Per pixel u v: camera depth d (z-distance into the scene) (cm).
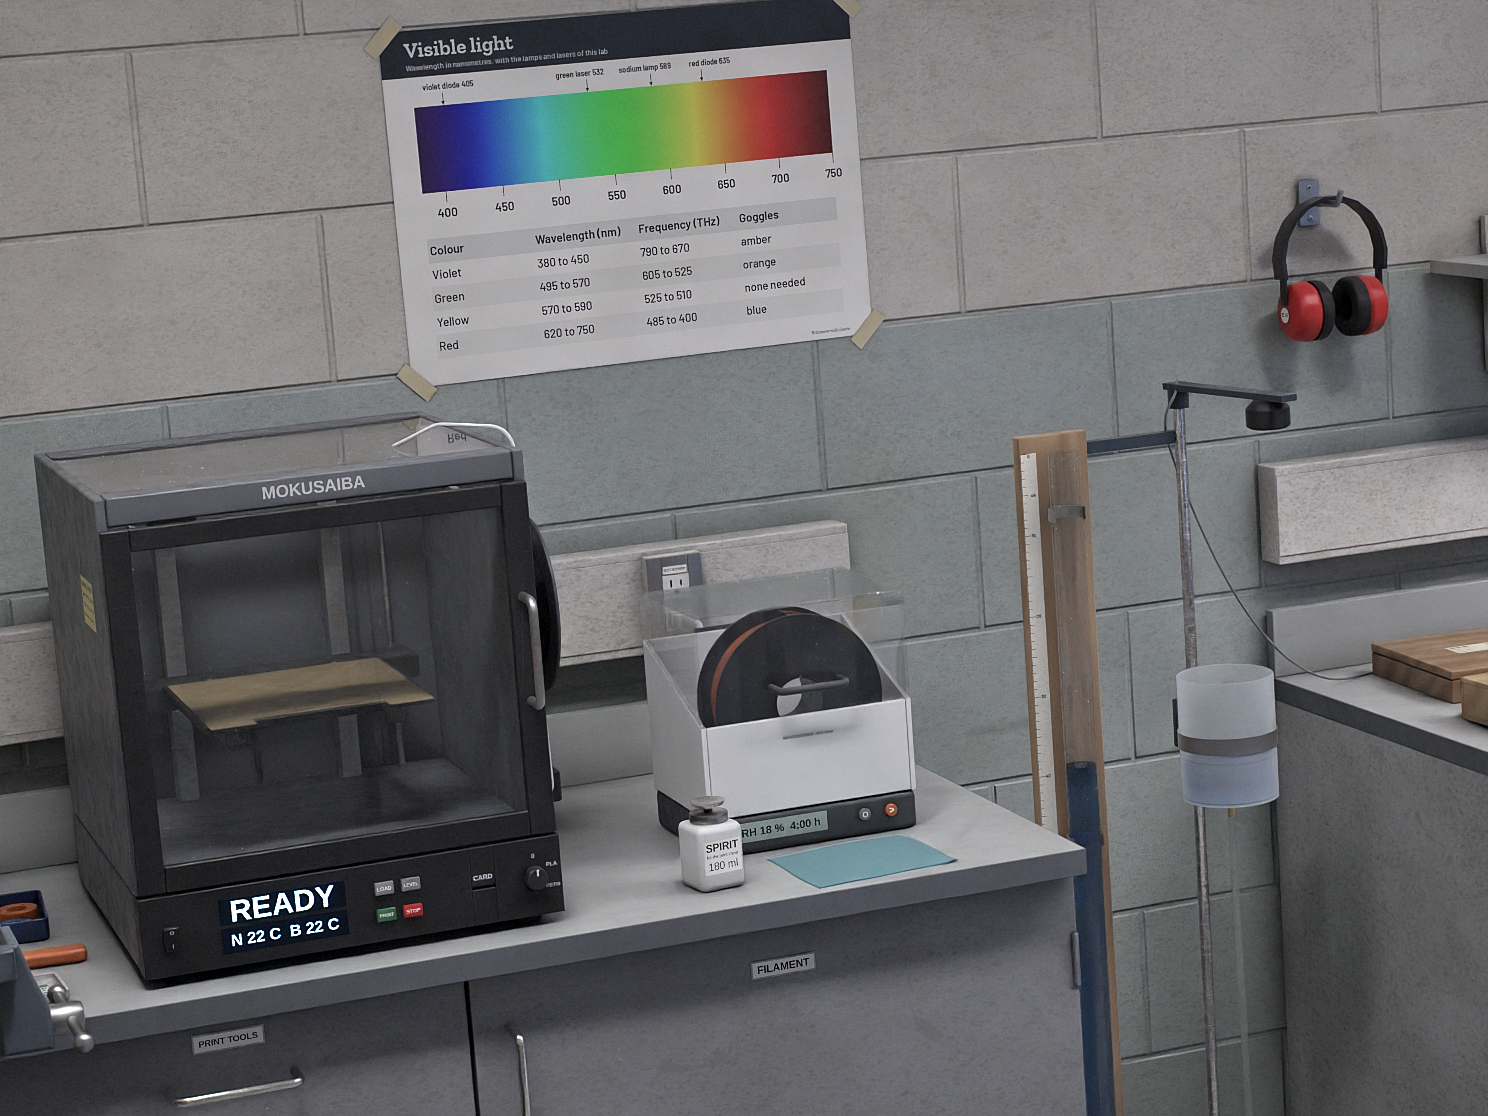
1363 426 436.5
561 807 392.6
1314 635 435.5
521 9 389.9
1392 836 410.4
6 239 373.2
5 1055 301.1
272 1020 332.0
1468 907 395.3
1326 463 429.8
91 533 325.3
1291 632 434.2
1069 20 414.1
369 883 335.4
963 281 414.0
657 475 403.7
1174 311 424.6
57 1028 304.7
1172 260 423.6
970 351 415.6
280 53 380.9
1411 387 438.1
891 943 354.4
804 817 366.1
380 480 331.3
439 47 387.0
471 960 334.9
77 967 339.8
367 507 329.9
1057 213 417.2
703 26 397.7
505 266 393.4
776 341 406.4
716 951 347.5
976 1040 359.5
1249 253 427.2
